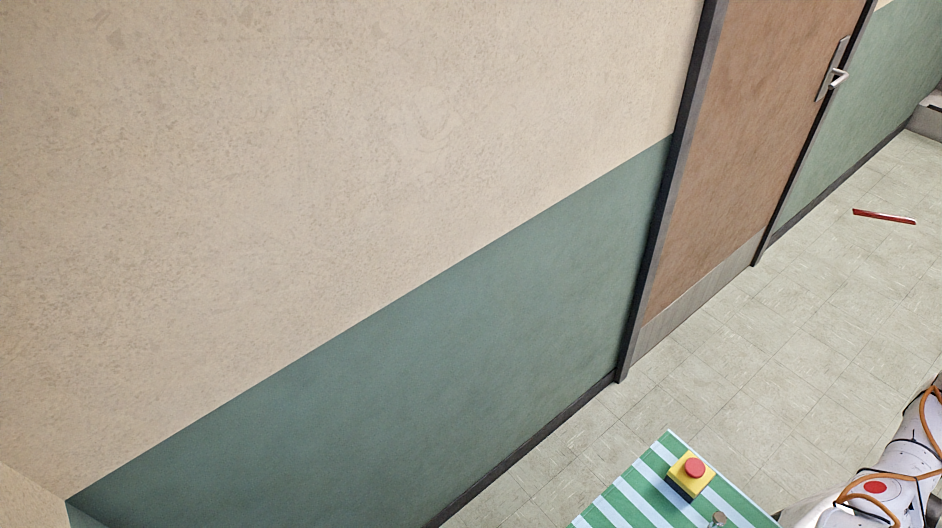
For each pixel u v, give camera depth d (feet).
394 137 2.535
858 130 8.311
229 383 2.719
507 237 3.612
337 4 2.009
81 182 1.776
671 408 6.713
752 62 4.456
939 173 9.696
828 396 6.710
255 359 2.744
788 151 6.418
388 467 4.344
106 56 1.628
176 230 2.091
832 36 5.313
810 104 6.005
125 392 2.343
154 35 1.681
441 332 3.736
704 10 3.587
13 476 2.154
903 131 10.675
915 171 9.765
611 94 3.473
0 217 1.674
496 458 5.852
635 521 3.486
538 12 2.678
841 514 2.488
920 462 2.627
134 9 1.608
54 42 1.524
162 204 1.998
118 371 2.263
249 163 2.136
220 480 3.088
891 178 9.652
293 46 1.990
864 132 8.654
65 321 1.997
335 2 1.999
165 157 1.912
